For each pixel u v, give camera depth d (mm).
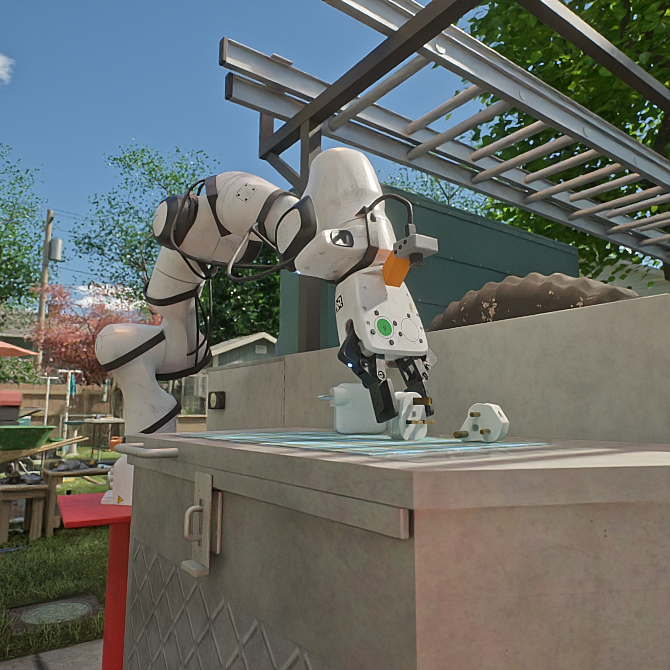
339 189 656
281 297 1506
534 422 689
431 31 1031
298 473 378
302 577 380
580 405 641
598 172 1809
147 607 632
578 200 2177
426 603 292
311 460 366
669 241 2723
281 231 734
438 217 1603
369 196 658
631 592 318
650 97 1256
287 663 385
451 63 1193
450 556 299
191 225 996
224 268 24947
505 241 1790
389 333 596
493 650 296
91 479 6507
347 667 332
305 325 1265
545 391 680
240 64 1323
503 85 1320
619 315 613
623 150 1677
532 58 5037
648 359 584
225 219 911
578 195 2158
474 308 832
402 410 565
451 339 815
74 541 3547
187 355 1213
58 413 12921
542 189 2080
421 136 1694
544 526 312
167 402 1174
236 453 458
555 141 1607
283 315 1488
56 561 2867
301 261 618
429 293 1540
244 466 445
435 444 496
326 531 362
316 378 1101
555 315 678
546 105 1431
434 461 344
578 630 308
